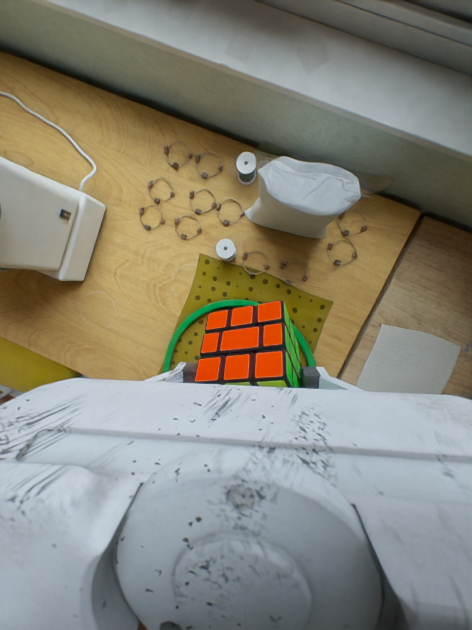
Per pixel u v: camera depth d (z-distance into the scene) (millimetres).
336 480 64
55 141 459
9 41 445
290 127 368
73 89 444
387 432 79
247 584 51
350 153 370
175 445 78
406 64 282
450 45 259
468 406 92
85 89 441
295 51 293
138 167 449
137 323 487
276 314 150
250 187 432
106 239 472
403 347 447
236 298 459
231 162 430
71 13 320
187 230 453
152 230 460
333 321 446
